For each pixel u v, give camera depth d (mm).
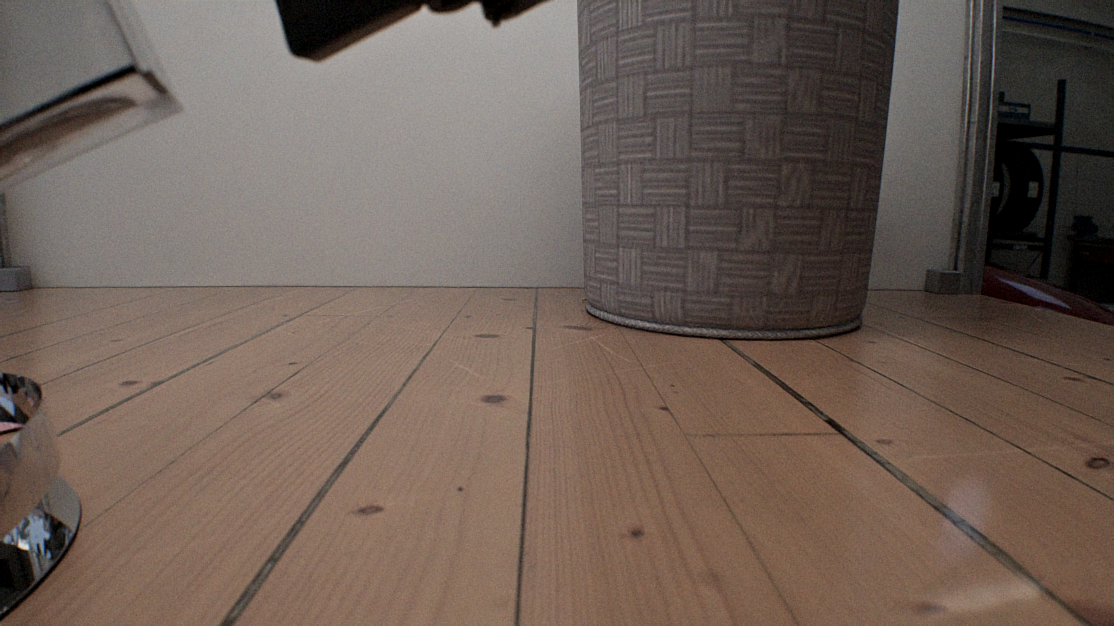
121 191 868
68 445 298
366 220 898
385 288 900
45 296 801
